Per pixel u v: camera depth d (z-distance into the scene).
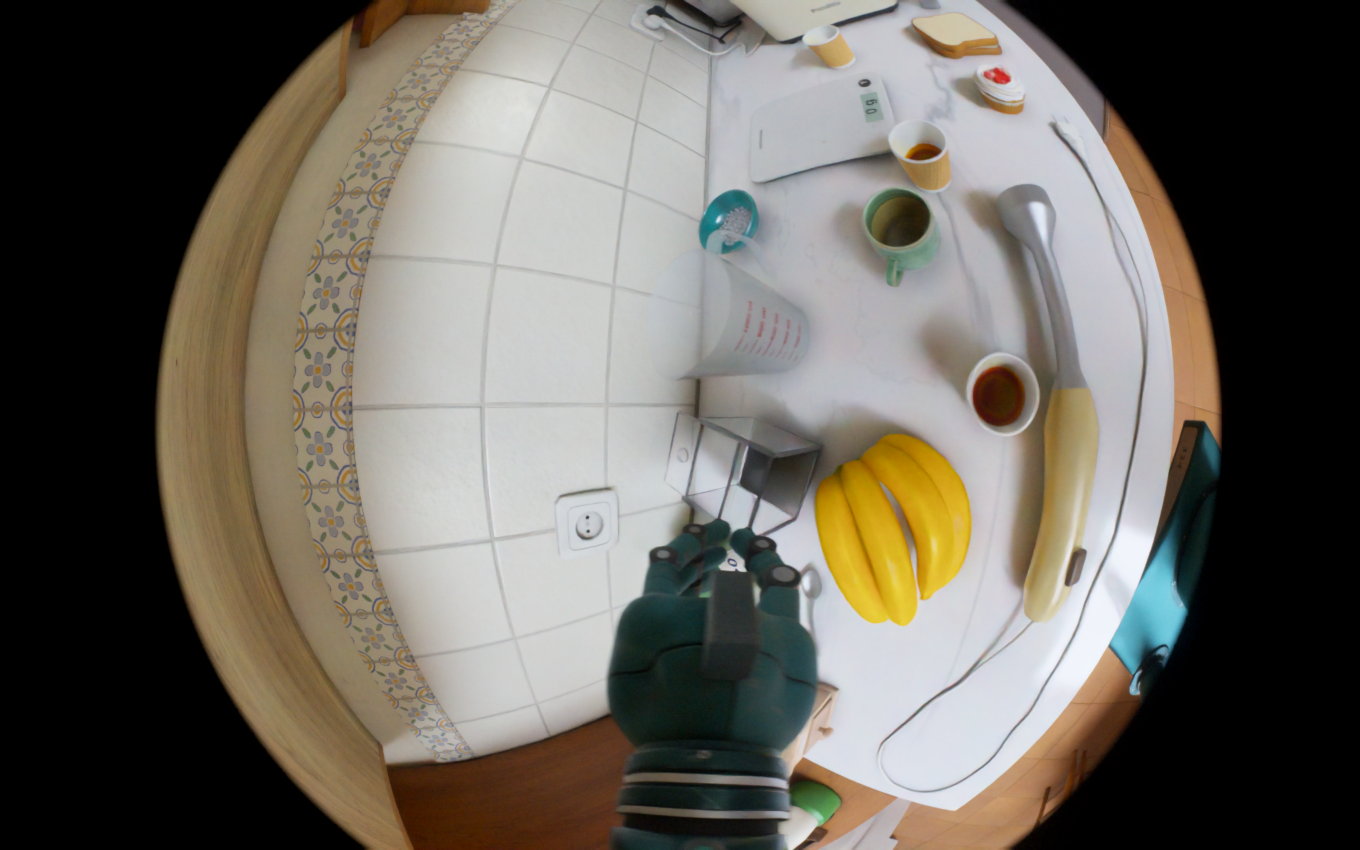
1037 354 0.167
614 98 0.313
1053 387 0.143
